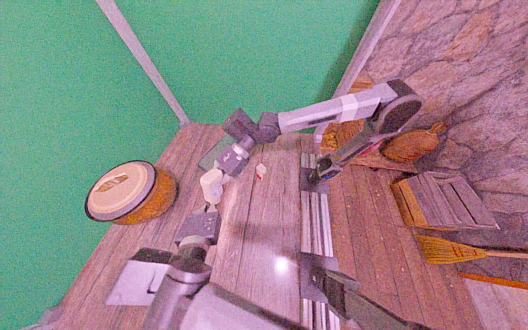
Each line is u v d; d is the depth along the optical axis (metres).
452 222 0.873
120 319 0.381
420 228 1.168
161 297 0.122
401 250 1.088
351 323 0.233
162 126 0.718
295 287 0.419
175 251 0.481
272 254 0.471
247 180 0.638
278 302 0.400
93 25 0.396
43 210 0.351
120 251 0.482
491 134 0.932
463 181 1.019
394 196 1.341
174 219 0.544
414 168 1.423
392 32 0.827
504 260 0.787
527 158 0.761
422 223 1.052
